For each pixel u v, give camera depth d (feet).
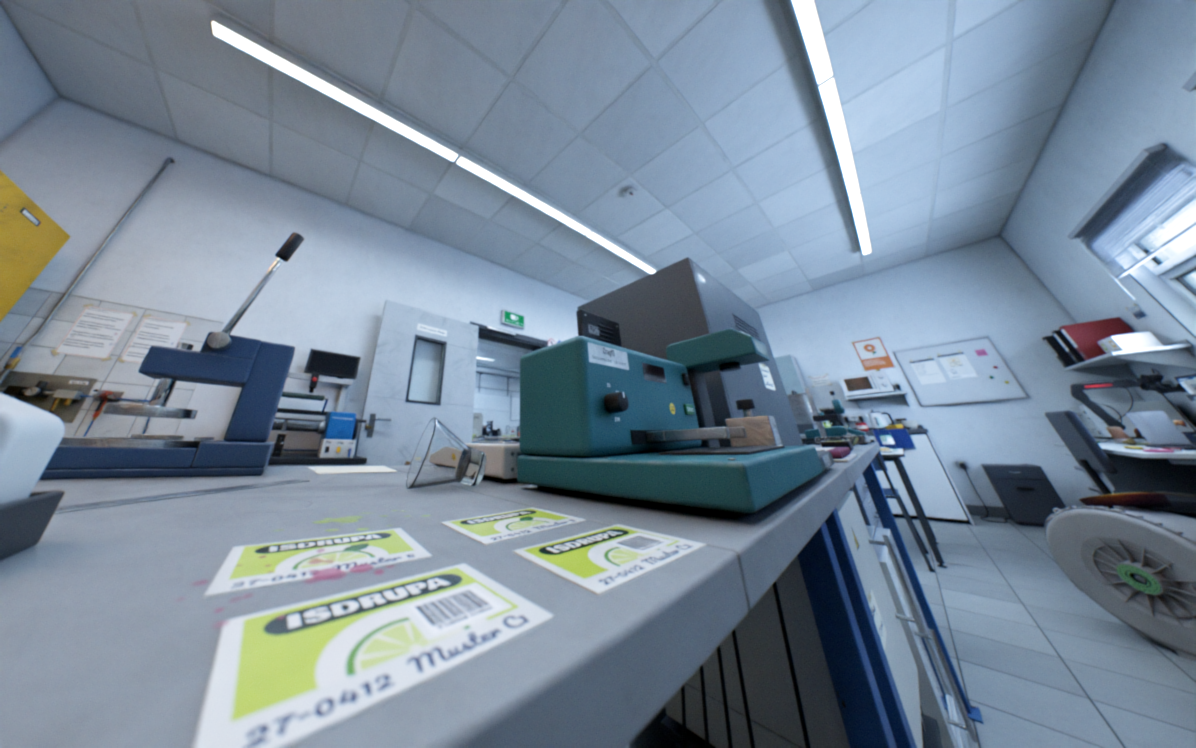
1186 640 3.175
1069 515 4.087
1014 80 5.452
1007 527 7.847
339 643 0.286
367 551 0.540
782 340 15.043
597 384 1.261
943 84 5.618
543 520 0.787
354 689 0.231
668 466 0.854
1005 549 6.493
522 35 5.160
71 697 0.206
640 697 0.299
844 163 7.218
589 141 7.212
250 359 1.756
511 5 4.753
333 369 7.076
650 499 0.869
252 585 0.391
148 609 0.323
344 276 8.379
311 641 0.286
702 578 0.438
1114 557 3.719
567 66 5.645
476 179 8.293
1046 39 4.798
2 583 0.352
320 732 0.195
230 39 4.783
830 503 1.084
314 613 0.335
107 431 4.743
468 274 11.254
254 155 7.269
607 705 0.273
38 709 0.194
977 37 4.849
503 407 40.700
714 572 0.462
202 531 0.603
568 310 14.200
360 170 7.873
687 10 4.771
